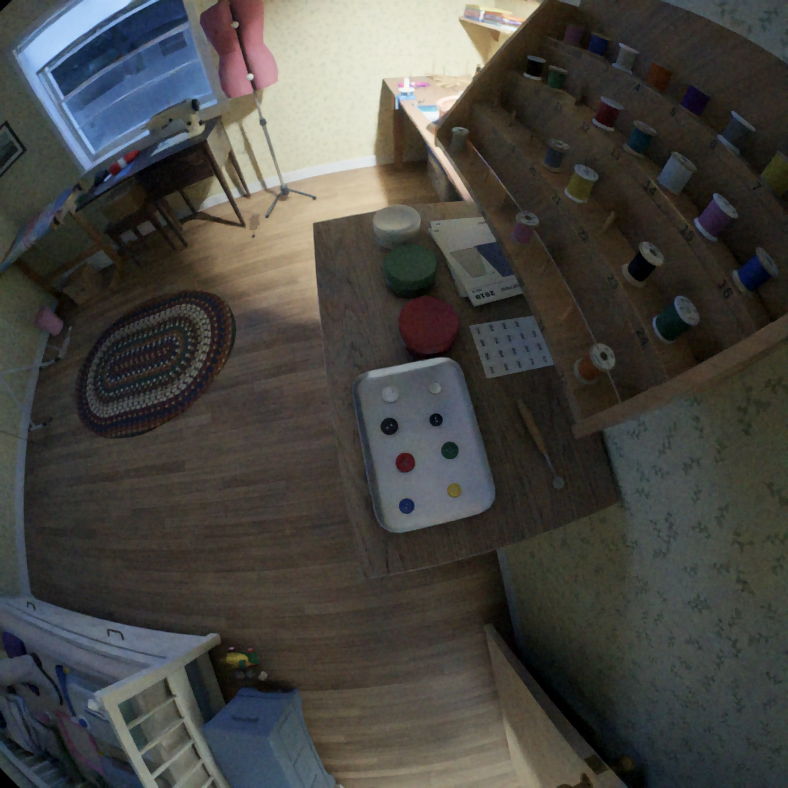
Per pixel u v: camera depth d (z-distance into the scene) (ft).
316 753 2.528
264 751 1.827
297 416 4.658
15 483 3.660
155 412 4.643
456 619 3.609
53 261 5.434
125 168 3.966
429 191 6.549
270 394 4.785
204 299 5.485
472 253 1.850
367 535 1.336
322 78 4.489
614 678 1.274
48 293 5.298
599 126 0.663
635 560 1.254
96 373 4.951
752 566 0.544
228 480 4.292
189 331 5.223
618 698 1.173
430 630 3.557
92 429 4.498
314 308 5.346
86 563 3.543
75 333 5.420
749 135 0.320
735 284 0.438
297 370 4.927
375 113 5.613
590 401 0.770
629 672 1.139
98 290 5.831
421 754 2.702
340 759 2.631
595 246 0.719
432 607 3.683
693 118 0.417
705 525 0.810
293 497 4.230
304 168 6.640
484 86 0.990
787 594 0.359
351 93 4.998
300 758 2.161
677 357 0.594
